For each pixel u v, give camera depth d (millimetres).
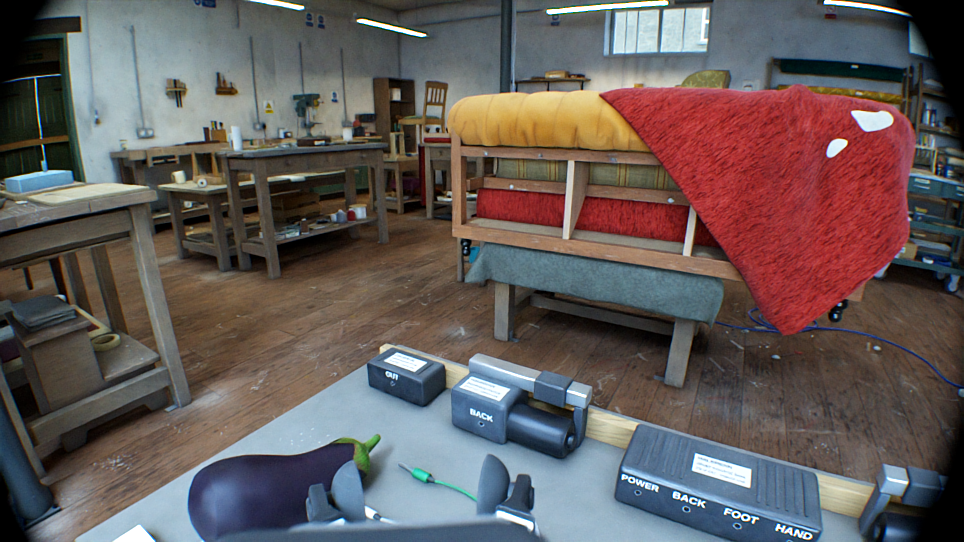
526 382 680
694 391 1786
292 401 1721
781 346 2141
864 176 1190
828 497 518
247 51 5403
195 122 5042
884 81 4430
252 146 3103
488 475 216
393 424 719
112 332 1769
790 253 1322
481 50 6971
